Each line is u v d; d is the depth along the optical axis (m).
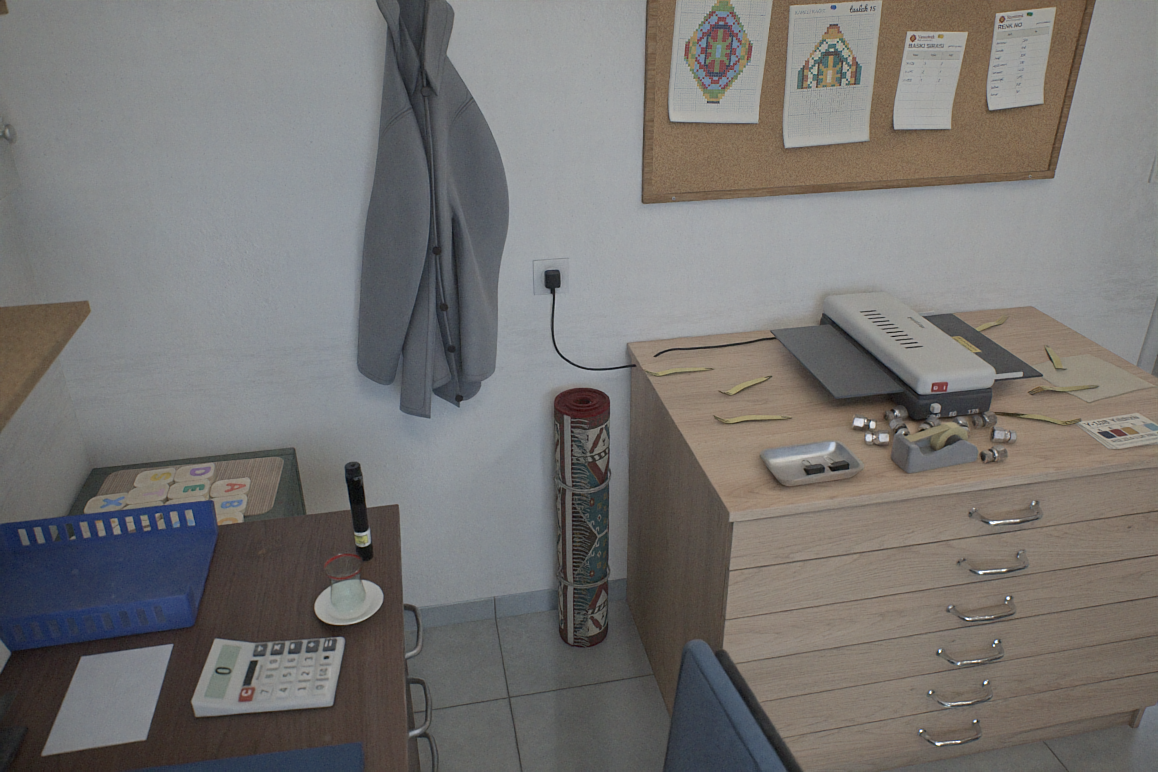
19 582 1.443
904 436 1.643
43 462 1.781
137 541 1.538
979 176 2.138
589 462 2.091
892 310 2.044
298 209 1.871
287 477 1.960
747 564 1.603
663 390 1.930
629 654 2.331
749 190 2.035
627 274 2.089
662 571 2.077
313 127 1.806
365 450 2.156
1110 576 1.818
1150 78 2.138
